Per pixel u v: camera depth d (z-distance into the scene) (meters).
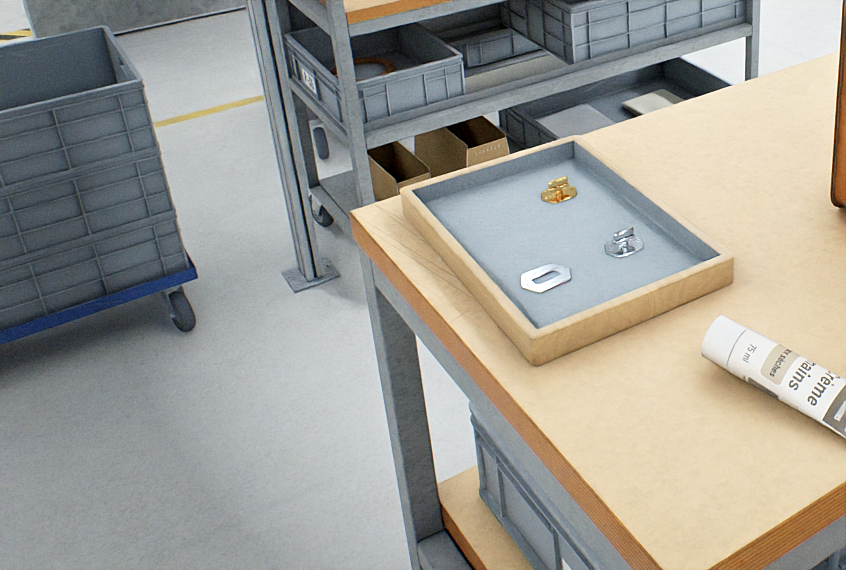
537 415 0.663
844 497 0.618
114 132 2.242
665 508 0.596
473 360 0.720
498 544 0.983
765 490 0.608
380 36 2.761
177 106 3.576
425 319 0.786
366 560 1.895
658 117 1.040
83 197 2.251
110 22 4.106
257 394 2.289
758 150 0.979
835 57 1.175
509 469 0.928
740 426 0.654
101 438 2.170
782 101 1.073
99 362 2.385
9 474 2.081
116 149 2.257
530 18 2.837
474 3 2.416
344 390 2.300
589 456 0.632
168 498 2.026
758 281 0.792
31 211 2.197
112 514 1.991
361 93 2.368
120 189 2.292
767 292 0.780
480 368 0.712
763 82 1.115
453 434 2.179
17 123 2.122
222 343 2.445
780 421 0.658
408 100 2.447
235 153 3.275
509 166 0.915
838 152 0.855
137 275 2.382
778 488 0.609
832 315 0.755
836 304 0.766
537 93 2.613
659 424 0.656
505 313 0.723
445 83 2.491
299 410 2.244
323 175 3.151
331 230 2.878
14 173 2.151
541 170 0.931
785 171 0.943
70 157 2.206
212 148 3.305
